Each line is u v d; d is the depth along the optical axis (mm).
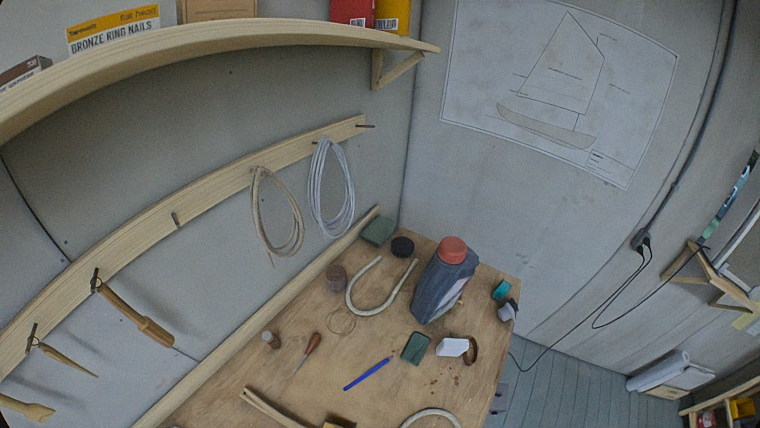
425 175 1145
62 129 88
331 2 347
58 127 82
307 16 366
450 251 453
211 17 161
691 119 276
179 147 277
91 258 155
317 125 548
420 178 1172
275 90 400
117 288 211
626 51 362
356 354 571
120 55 70
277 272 619
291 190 559
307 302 697
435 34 742
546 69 589
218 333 464
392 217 1319
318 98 511
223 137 346
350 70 559
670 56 244
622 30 330
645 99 393
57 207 102
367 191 927
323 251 804
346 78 560
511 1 514
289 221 594
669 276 490
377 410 443
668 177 430
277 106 423
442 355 568
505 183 921
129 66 100
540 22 504
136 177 222
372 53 593
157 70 191
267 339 503
